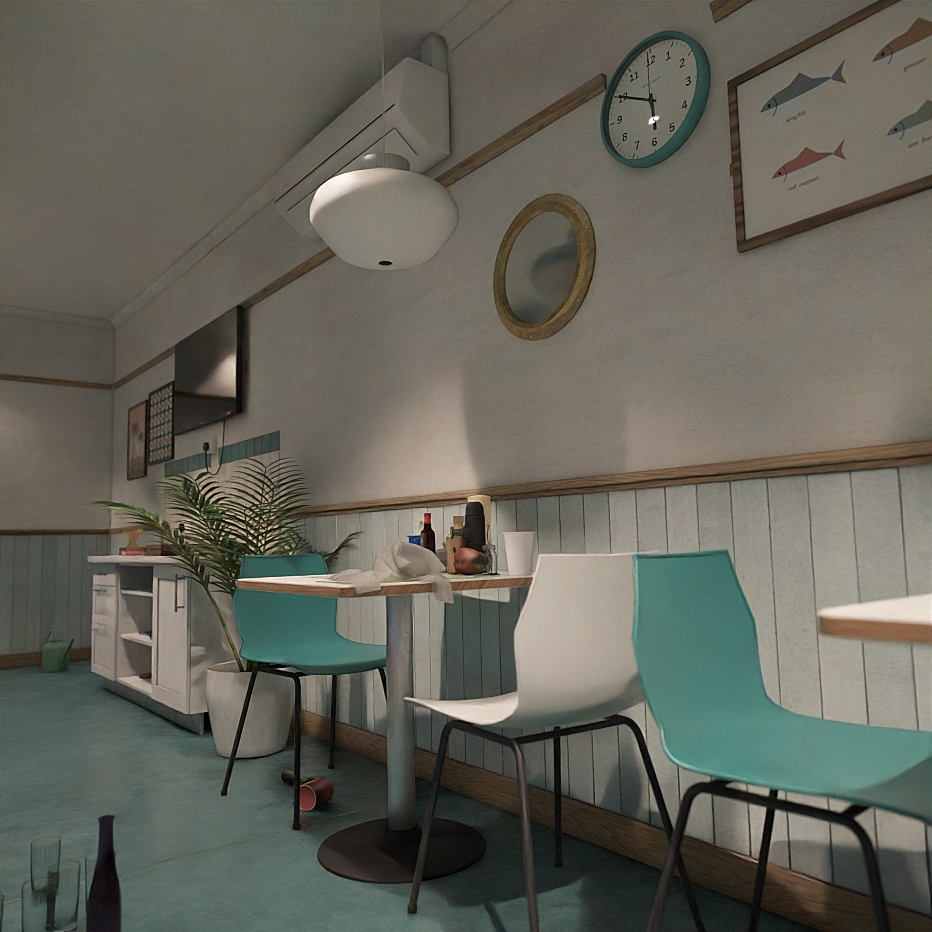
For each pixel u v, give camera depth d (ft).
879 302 5.363
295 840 7.360
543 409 7.913
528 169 8.248
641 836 6.678
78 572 19.875
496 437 8.468
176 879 6.551
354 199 6.985
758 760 4.438
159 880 6.539
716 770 4.055
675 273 6.710
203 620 11.757
